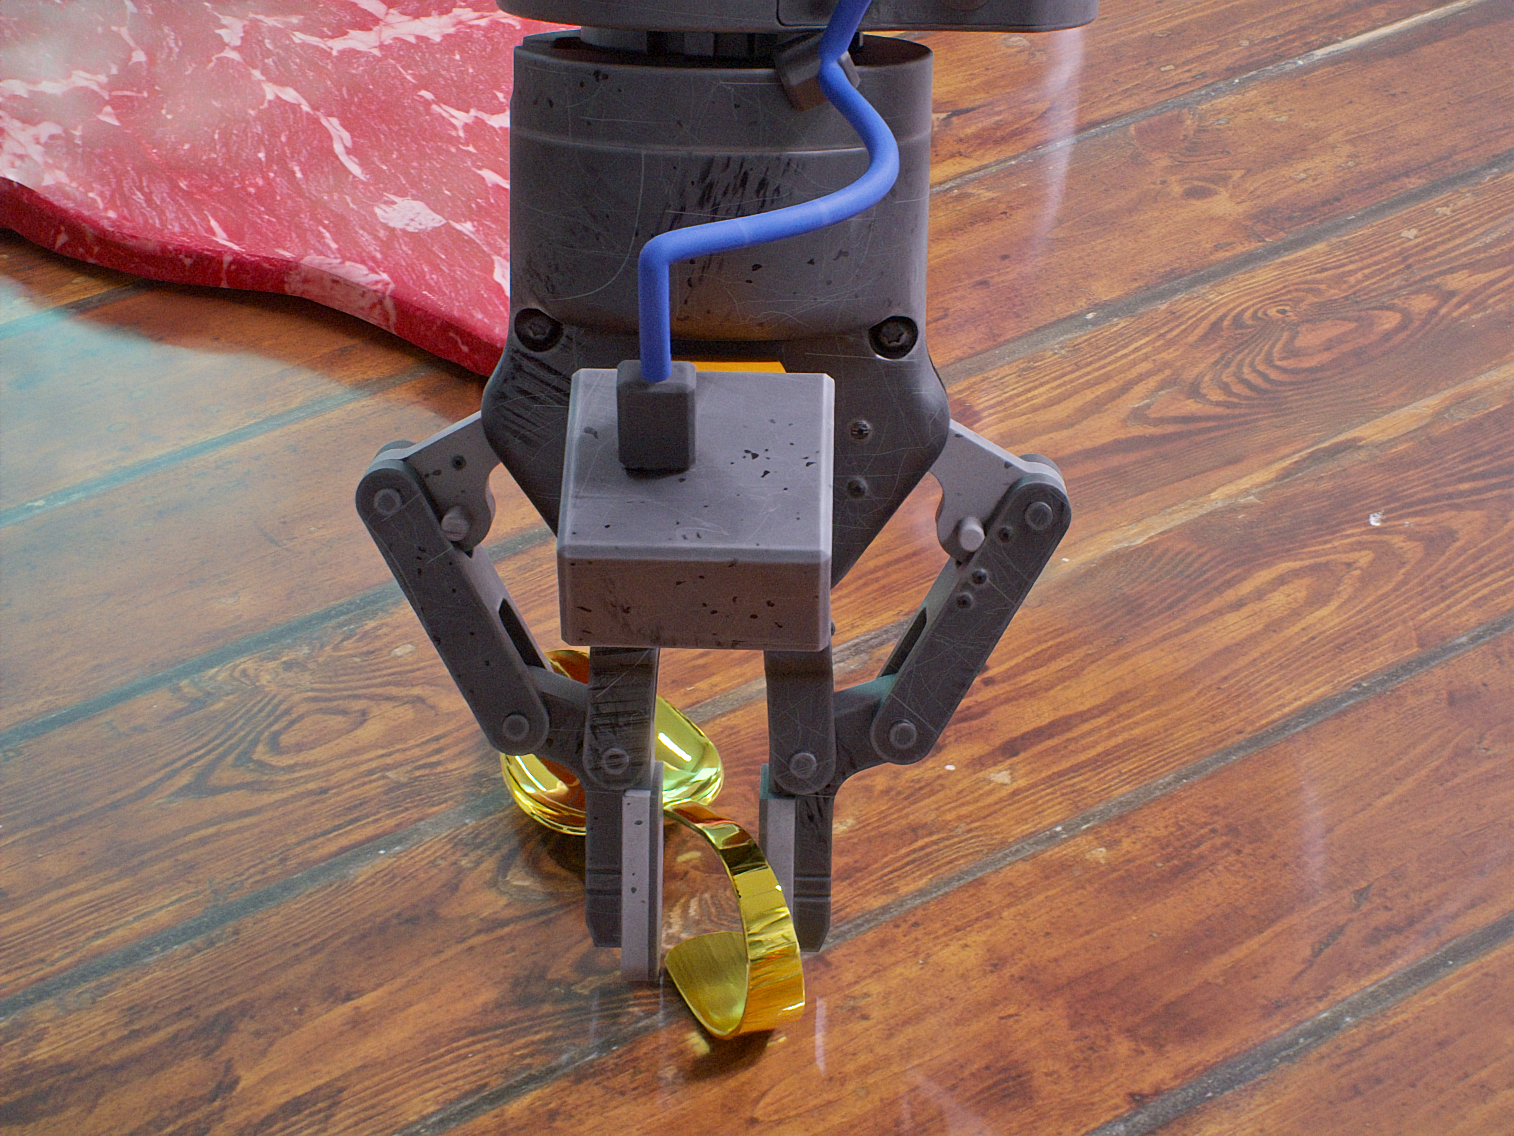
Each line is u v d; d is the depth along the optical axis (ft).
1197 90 3.174
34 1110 2.133
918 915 2.286
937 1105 2.149
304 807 2.362
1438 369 2.814
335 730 2.427
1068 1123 2.139
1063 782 2.396
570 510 1.803
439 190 2.894
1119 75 3.194
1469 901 2.307
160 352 2.802
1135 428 2.740
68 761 2.396
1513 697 2.479
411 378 2.778
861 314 2.024
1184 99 3.161
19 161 2.933
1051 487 2.096
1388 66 3.217
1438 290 2.910
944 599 2.123
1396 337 2.851
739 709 2.453
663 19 1.945
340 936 2.261
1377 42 3.253
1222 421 2.750
